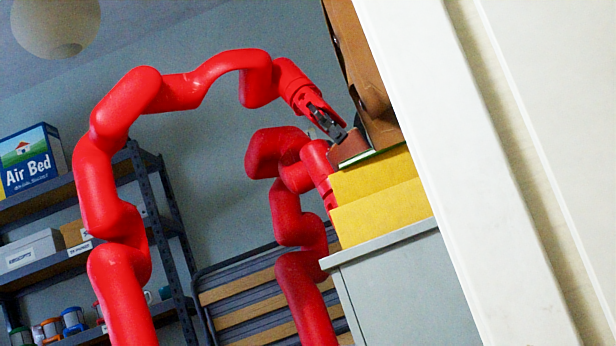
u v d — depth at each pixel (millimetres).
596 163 796
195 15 4631
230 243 4367
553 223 928
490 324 910
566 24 825
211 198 4432
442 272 2016
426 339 1996
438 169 952
